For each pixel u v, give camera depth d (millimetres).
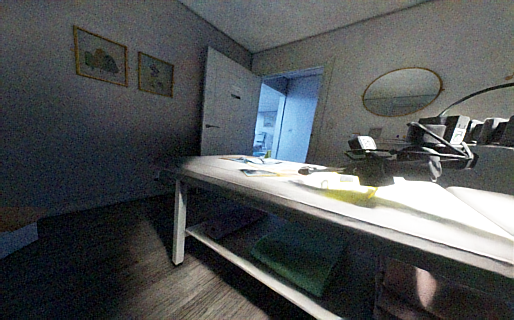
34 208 1039
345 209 356
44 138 1171
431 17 1400
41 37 1070
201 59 1901
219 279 823
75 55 1183
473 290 425
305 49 2021
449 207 399
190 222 1342
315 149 2041
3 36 973
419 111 1487
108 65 1329
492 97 1252
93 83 1293
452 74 1358
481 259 247
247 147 2542
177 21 1633
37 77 1093
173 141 1868
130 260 900
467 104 1325
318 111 1977
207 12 1719
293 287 573
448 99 1381
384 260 554
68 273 791
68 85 1200
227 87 1988
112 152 1477
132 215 1381
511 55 1190
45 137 1173
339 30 1798
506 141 245
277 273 629
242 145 2439
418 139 278
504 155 1241
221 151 2142
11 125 1059
